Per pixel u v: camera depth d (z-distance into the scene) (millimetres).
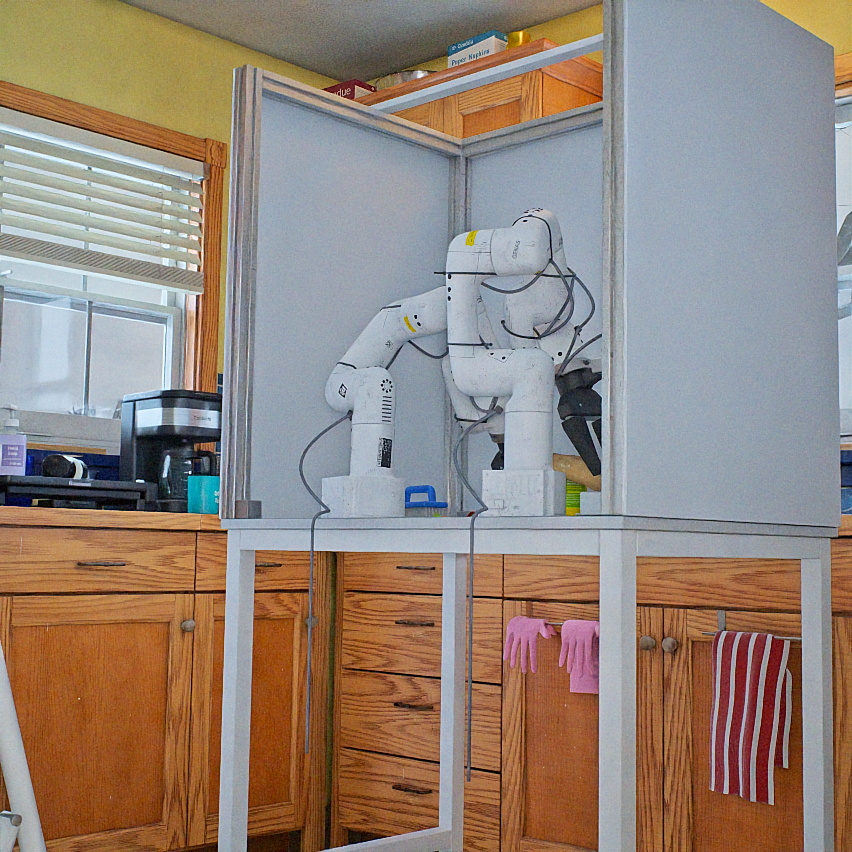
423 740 3309
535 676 3096
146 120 3961
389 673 3431
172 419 3466
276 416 2694
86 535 3050
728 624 2749
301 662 3500
